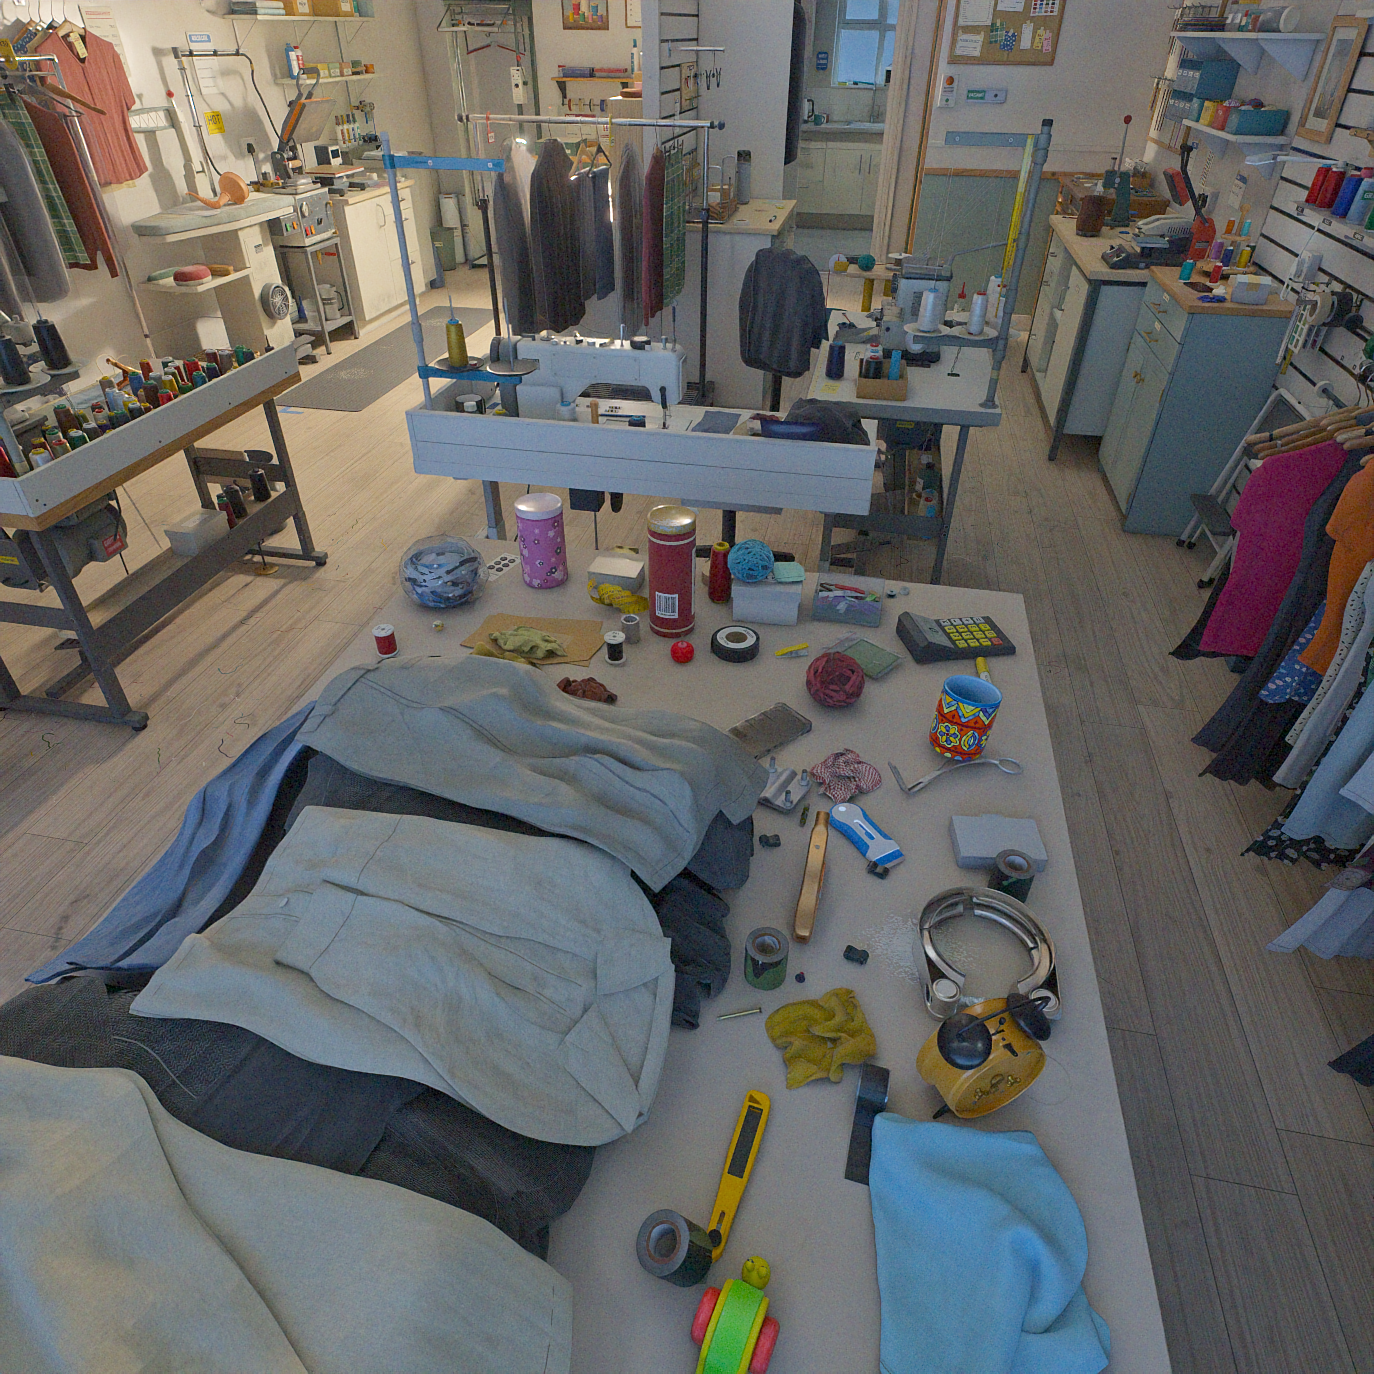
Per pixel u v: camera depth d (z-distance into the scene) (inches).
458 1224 25.31
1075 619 126.79
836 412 93.93
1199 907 85.29
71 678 108.62
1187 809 96.02
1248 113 140.15
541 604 65.59
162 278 181.74
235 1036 31.02
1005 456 174.97
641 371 96.64
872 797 49.44
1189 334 130.27
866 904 43.40
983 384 113.31
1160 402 136.42
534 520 64.03
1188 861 90.00
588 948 34.45
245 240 193.26
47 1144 27.00
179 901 38.63
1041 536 147.47
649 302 166.85
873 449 84.00
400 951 31.72
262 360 115.81
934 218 236.18
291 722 52.39
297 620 124.82
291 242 210.65
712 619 64.13
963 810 48.68
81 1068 29.49
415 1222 25.06
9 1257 24.22
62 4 165.11
